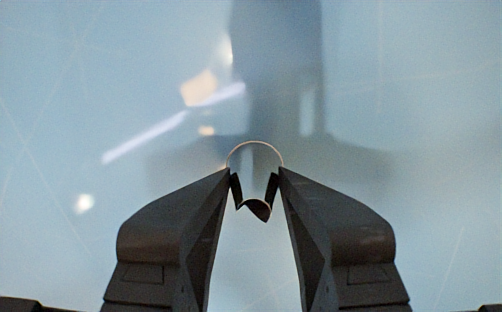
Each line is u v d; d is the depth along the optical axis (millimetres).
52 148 166
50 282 221
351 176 166
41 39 138
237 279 204
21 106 155
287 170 134
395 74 141
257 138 159
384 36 133
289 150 161
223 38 138
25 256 210
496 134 150
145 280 68
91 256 203
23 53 142
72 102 154
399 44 134
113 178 173
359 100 148
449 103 145
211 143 161
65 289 223
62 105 154
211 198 105
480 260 192
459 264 194
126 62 144
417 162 161
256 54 141
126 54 142
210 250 110
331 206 87
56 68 145
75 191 179
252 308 217
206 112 154
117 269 70
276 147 161
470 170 161
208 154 164
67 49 141
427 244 186
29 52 141
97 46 140
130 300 63
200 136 160
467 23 127
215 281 206
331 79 144
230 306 217
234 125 156
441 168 161
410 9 126
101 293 221
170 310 62
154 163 168
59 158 169
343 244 69
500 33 127
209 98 151
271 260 195
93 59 143
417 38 132
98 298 224
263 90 148
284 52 139
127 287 66
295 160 163
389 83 143
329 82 145
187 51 141
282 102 150
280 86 147
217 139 160
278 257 193
